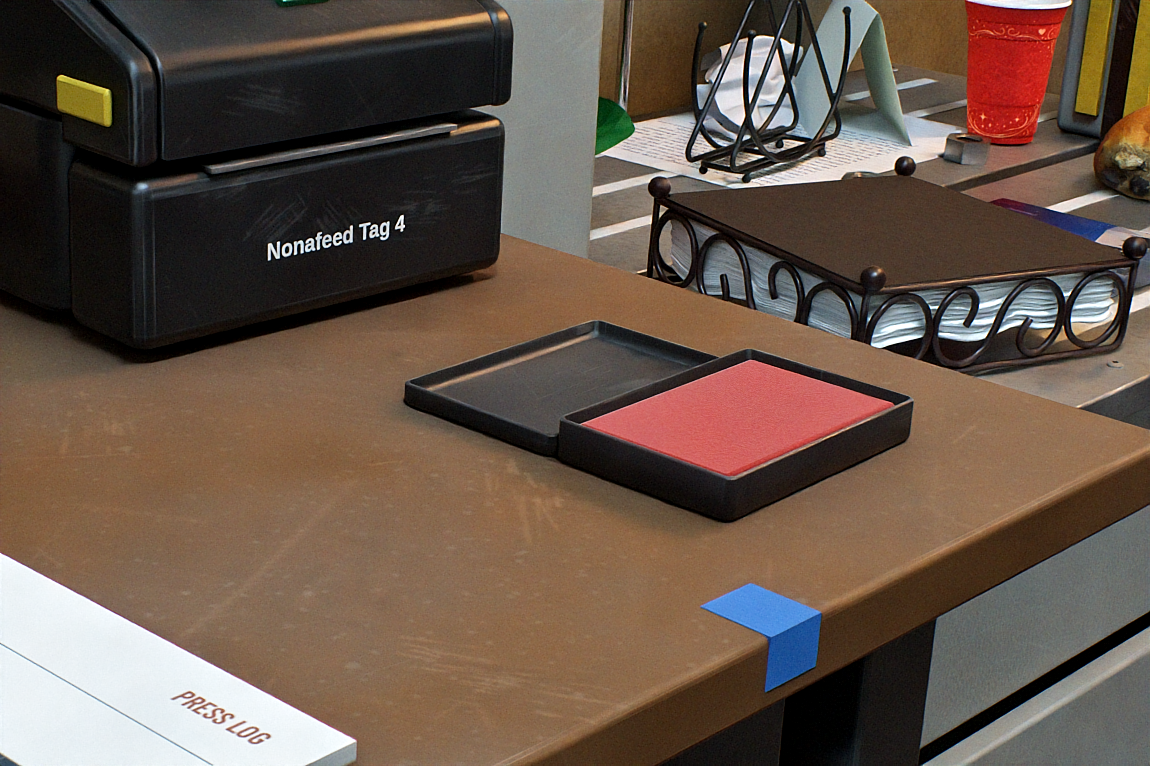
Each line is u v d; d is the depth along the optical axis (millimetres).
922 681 766
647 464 674
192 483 676
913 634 751
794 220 1148
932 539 652
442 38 830
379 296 867
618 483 687
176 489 671
